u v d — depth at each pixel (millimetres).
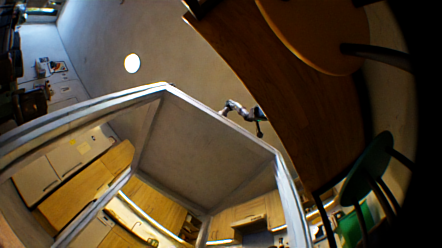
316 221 870
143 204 2092
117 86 2479
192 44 1835
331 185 379
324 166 402
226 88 1912
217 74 1883
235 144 496
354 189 163
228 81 1871
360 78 214
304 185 460
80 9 2134
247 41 373
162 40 1934
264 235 1498
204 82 1978
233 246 1671
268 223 1440
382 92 123
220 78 1890
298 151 429
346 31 98
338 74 136
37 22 1838
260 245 1369
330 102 331
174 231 2108
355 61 109
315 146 398
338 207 852
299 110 387
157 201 2344
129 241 1286
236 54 399
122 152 2197
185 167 605
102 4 1953
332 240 168
